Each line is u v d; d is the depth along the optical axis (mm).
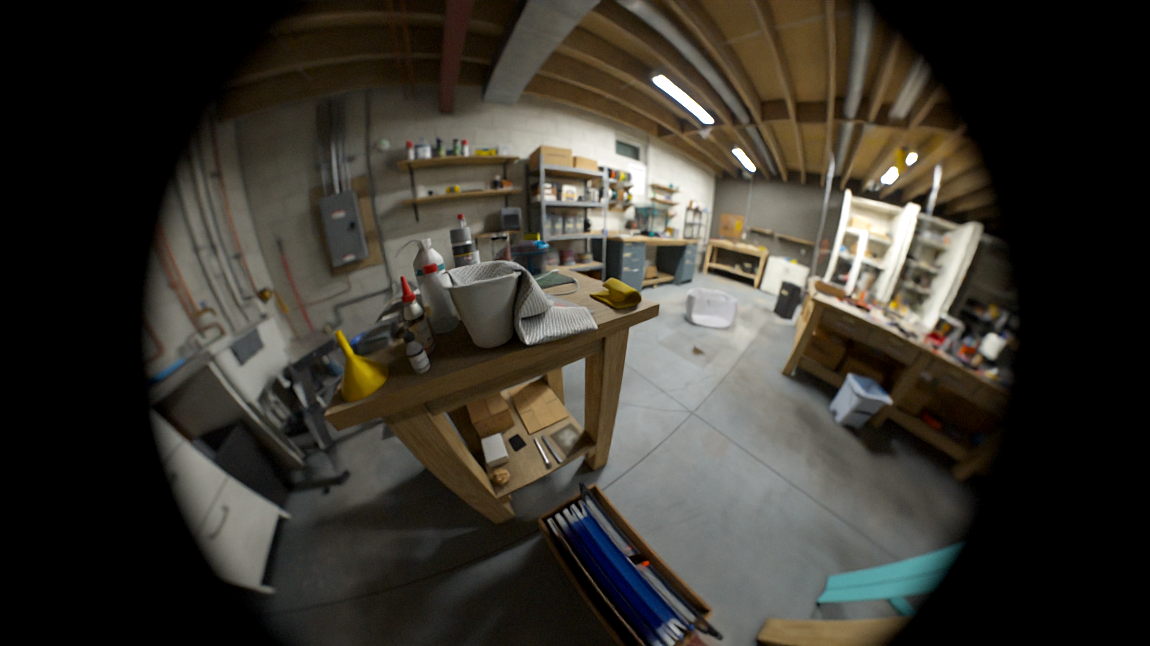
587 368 635
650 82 1259
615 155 2609
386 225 1446
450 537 554
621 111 1993
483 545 555
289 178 639
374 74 595
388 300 1733
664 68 1133
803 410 1029
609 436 789
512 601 382
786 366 1363
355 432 885
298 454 561
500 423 776
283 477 398
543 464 677
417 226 1641
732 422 1072
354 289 1458
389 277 1660
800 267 2898
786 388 1251
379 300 1670
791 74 630
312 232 987
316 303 1220
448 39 462
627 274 2707
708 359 1669
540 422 840
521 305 302
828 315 993
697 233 4514
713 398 1269
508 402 944
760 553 429
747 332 2092
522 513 700
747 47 585
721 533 554
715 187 4197
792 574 303
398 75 715
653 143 2729
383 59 555
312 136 614
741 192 3713
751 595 303
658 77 1083
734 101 1178
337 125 698
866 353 933
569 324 385
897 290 1477
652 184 3019
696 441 996
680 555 515
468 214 1896
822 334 1177
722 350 1782
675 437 1037
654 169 2985
